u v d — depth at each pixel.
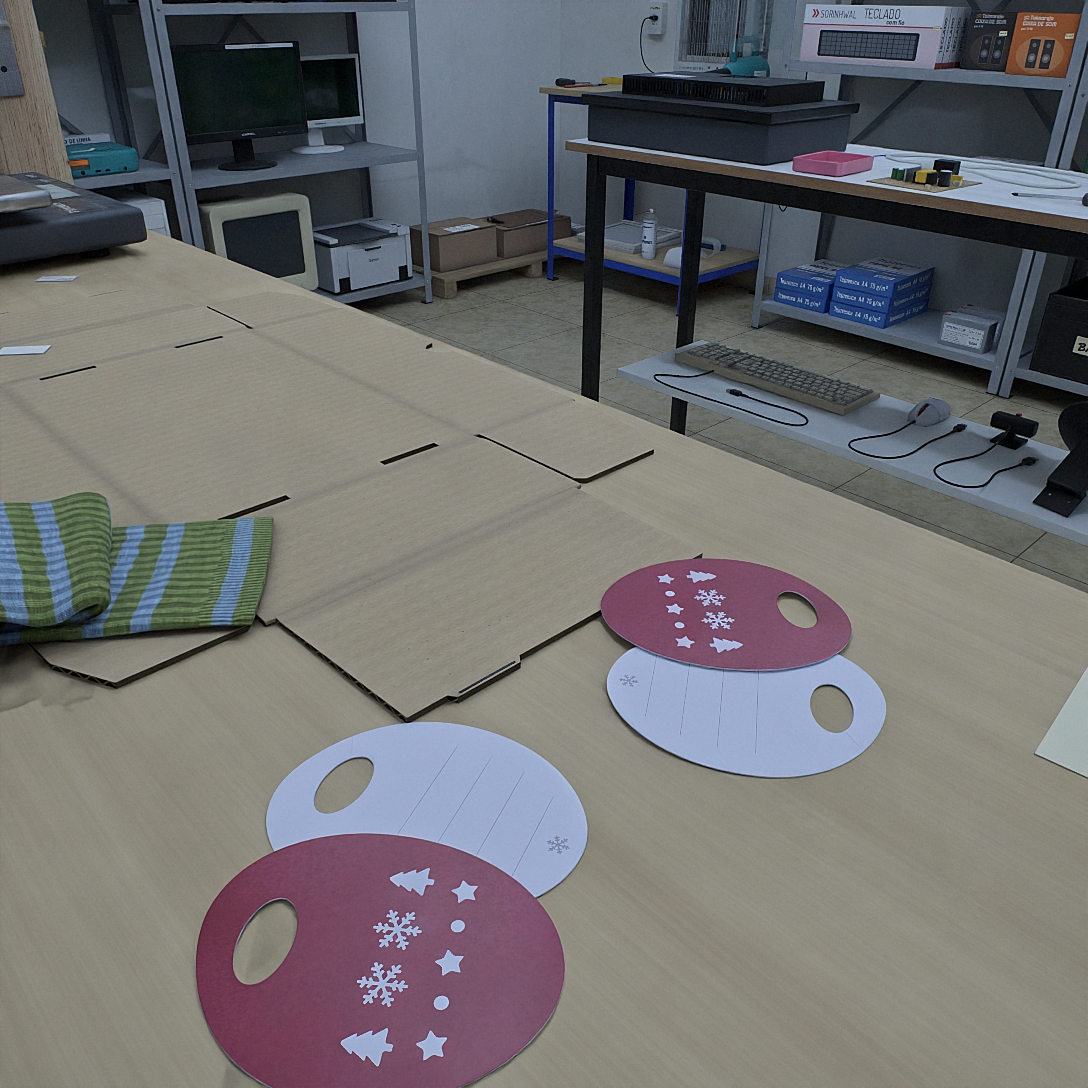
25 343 0.599
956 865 0.243
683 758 0.277
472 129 3.975
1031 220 1.269
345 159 3.209
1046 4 2.715
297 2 2.975
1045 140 2.847
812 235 3.548
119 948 0.221
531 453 0.455
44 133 1.363
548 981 0.213
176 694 0.302
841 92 3.234
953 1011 0.208
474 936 0.223
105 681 0.304
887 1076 0.195
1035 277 2.622
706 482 0.435
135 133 3.070
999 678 0.310
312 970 0.215
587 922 0.228
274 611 0.338
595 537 0.385
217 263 0.790
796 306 3.278
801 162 1.511
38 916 0.228
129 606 0.332
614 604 0.341
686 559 0.369
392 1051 0.199
